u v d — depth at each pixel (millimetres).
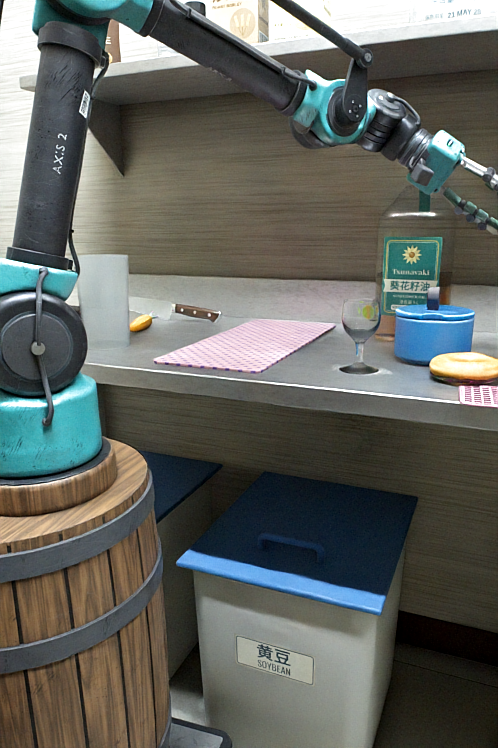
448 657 1479
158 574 826
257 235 1409
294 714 1086
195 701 1349
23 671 675
